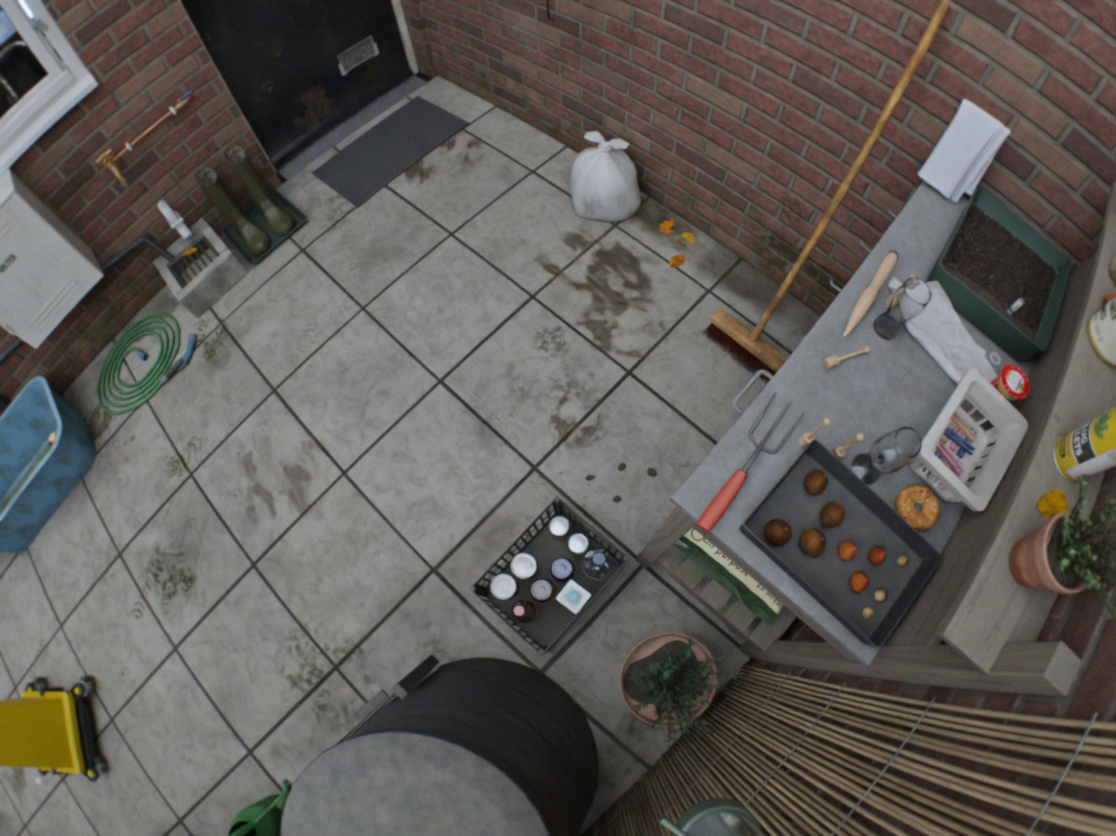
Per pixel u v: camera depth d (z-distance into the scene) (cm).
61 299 158.6
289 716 154.6
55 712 132.0
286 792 129.7
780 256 194.7
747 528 85.2
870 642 77.7
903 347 101.6
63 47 118.0
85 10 113.2
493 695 121.1
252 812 127.9
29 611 163.4
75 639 160.5
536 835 76.9
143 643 161.5
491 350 199.8
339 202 229.0
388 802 77.7
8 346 162.9
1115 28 61.2
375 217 224.8
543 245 216.0
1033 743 39.4
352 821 76.2
